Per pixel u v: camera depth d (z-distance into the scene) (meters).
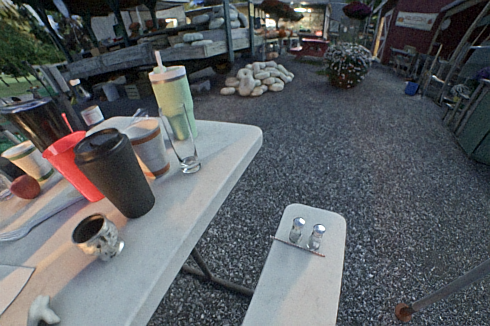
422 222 1.236
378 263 1.050
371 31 9.156
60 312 0.216
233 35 2.763
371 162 1.717
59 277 0.252
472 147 1.796
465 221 1.227
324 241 0.643
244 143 0.495
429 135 2.209
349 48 2.877
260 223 1.255
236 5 8.876
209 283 1.001
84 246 0.233
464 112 2.099
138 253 0.285
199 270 1.015
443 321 0.796
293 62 5.624
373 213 1.298
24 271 0.253
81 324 0.209
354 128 2.203
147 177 0.413
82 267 0.266
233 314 0.897
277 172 1.612
